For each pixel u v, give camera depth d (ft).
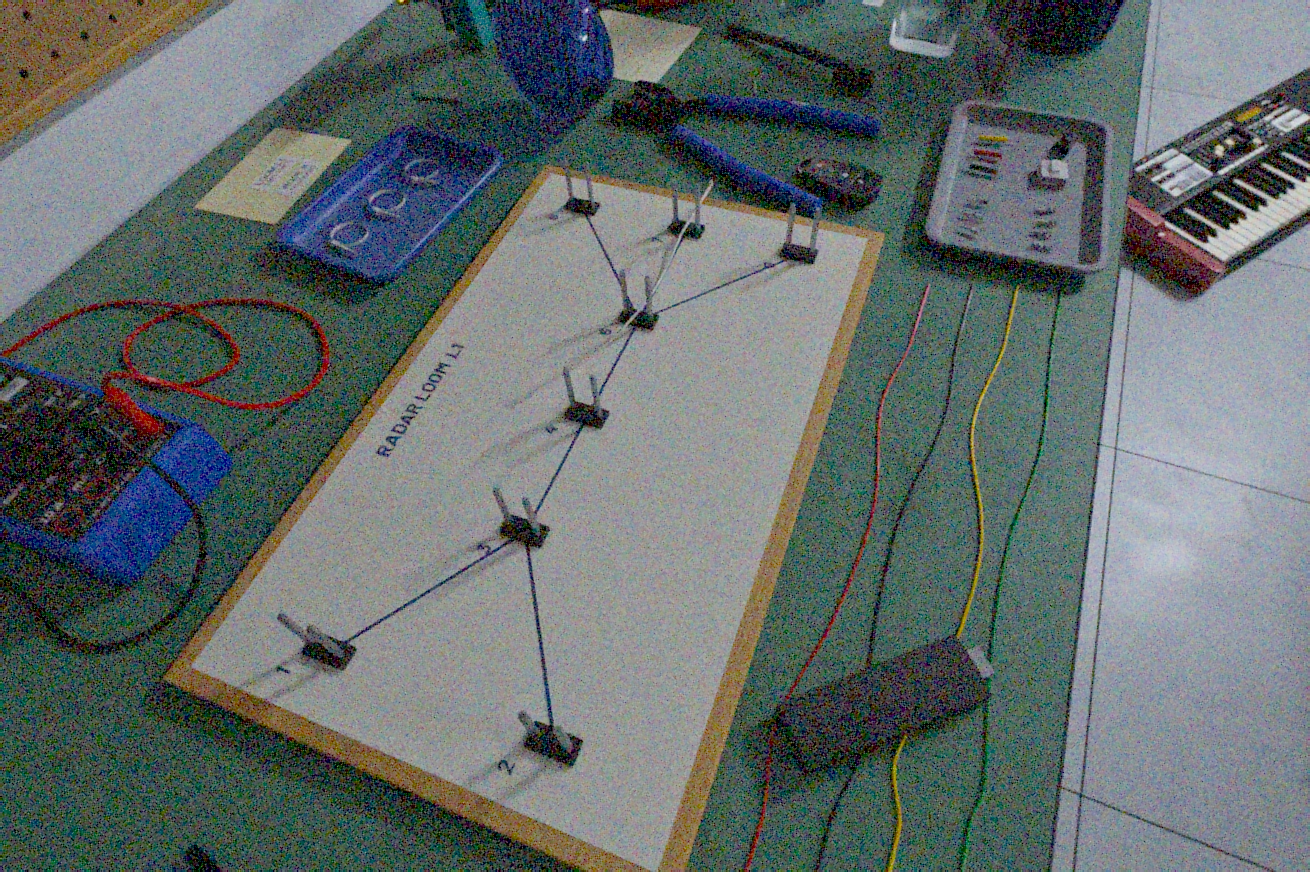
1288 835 3.146
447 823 1.064
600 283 1.620
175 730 1.157
